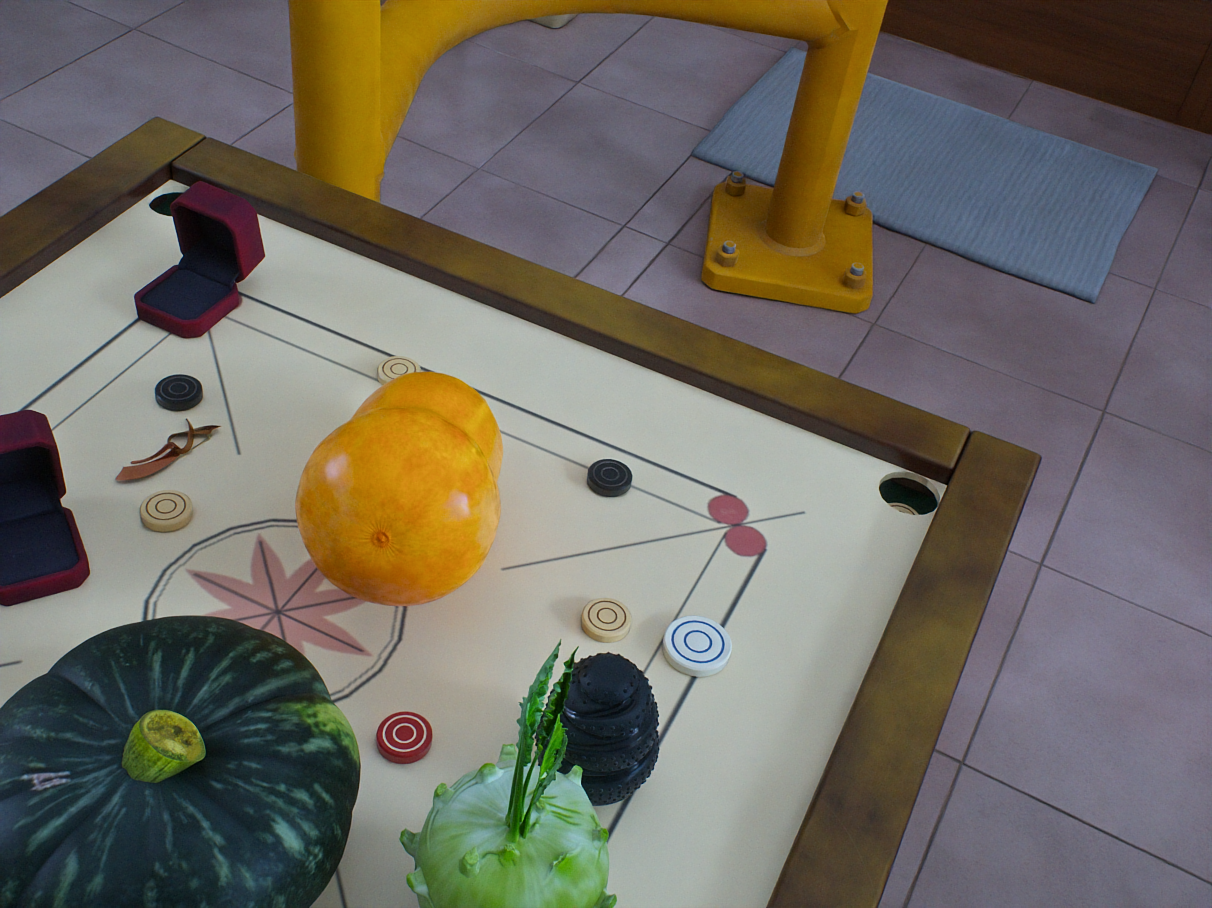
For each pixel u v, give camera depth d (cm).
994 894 129.7
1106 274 201.6
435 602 84.4
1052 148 225.2
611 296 105.2
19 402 92.8
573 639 83.5
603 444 95.9
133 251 105.3
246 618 82.1
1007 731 143.0
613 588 86.7
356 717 78.0
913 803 76.2
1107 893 131.2
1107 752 142.6
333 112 130.4
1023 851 133.3
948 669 82.9
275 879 61.9
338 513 74.8
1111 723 145.3
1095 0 229.2
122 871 60.0
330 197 110.3
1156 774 141.4
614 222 200.4
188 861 60.3
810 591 88.3
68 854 60.3
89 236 106.0
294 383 96.9
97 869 59.9
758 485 94.6
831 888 71.9
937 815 135.0
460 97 219.6
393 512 74.4
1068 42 234.9
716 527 91.4
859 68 175.4
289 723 65.1
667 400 99.9
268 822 62.3
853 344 185.8
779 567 89.4
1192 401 184.5
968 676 147.5
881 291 195.0
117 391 94.5
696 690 81.8
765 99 227.3
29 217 104.2
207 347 98.6
